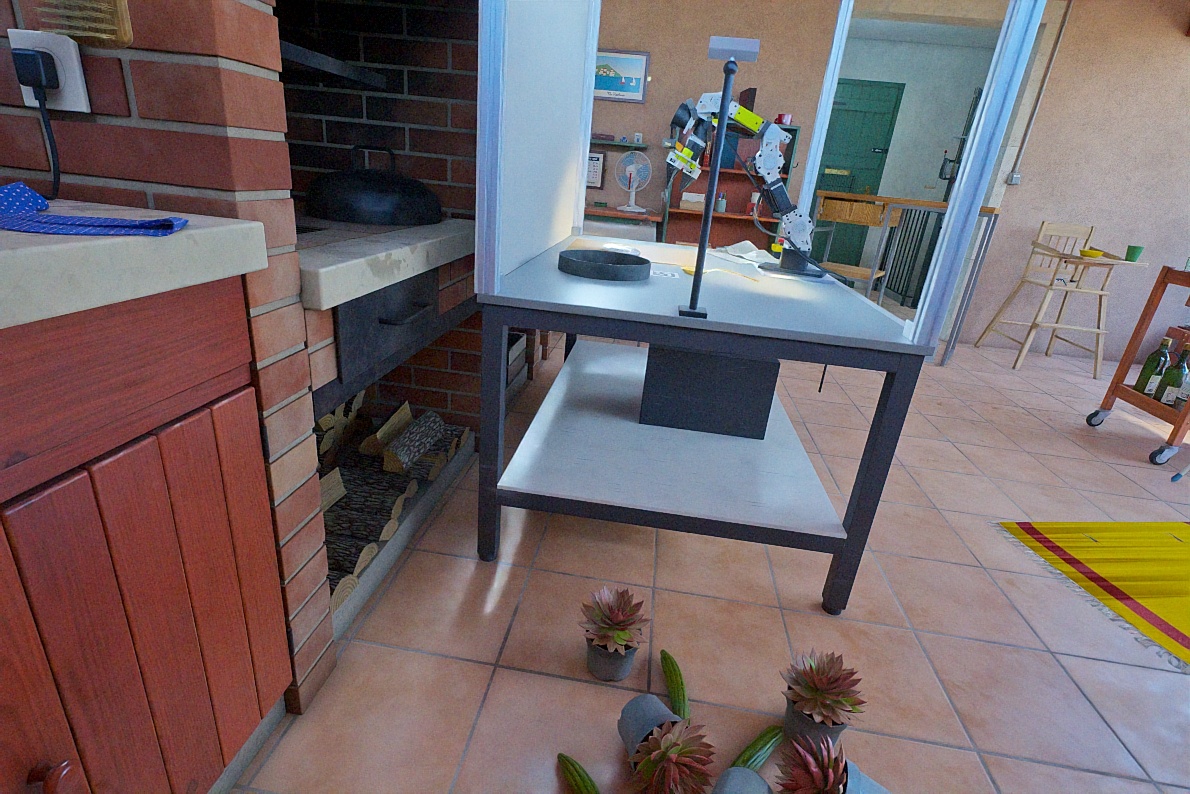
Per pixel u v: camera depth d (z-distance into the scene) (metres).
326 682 1.122
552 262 1.721
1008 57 0.983
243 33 0.702
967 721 1.176
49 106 0.705
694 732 0.983
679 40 3.923
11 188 0.606
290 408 0.896
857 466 2.230
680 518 1.388
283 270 0.837
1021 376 3.657
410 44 1.614
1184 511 2.131
